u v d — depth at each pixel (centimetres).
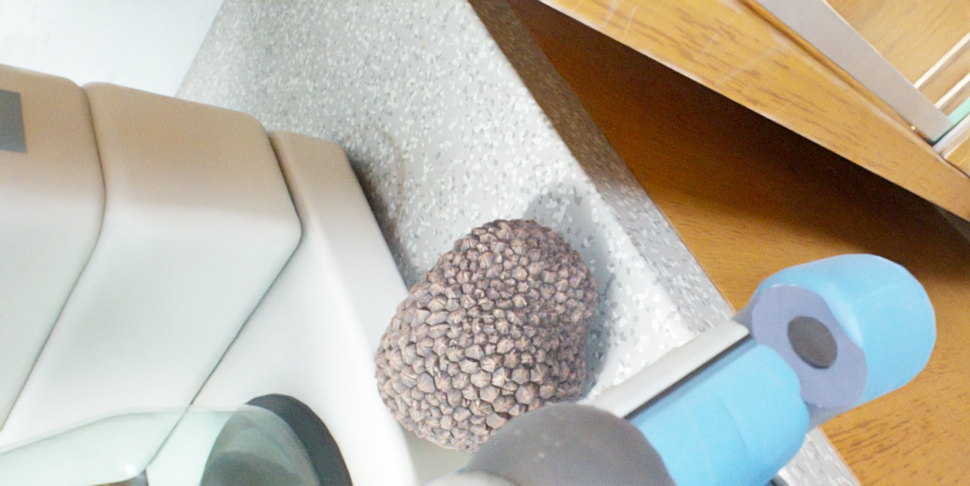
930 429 29.9
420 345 19.8
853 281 7.7
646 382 6.0
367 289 27.8
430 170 30.5
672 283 23.4
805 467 20.3
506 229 21.7
